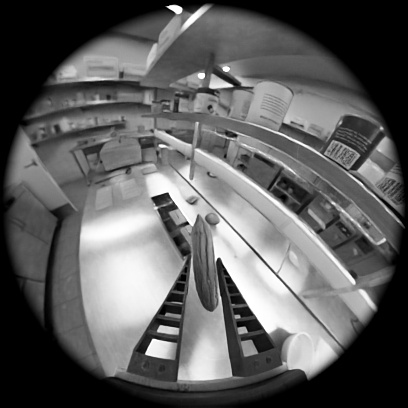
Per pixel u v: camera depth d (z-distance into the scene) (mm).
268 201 335
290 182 2224
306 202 1711
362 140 61
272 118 168
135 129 2000
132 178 642
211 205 603
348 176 68
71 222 994
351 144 79
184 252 374
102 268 250
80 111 944
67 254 709
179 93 361
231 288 97
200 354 146
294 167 2007
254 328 54
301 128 1357
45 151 813
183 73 409
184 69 358
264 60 941
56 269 538
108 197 478
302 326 187
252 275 347
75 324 322
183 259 325
